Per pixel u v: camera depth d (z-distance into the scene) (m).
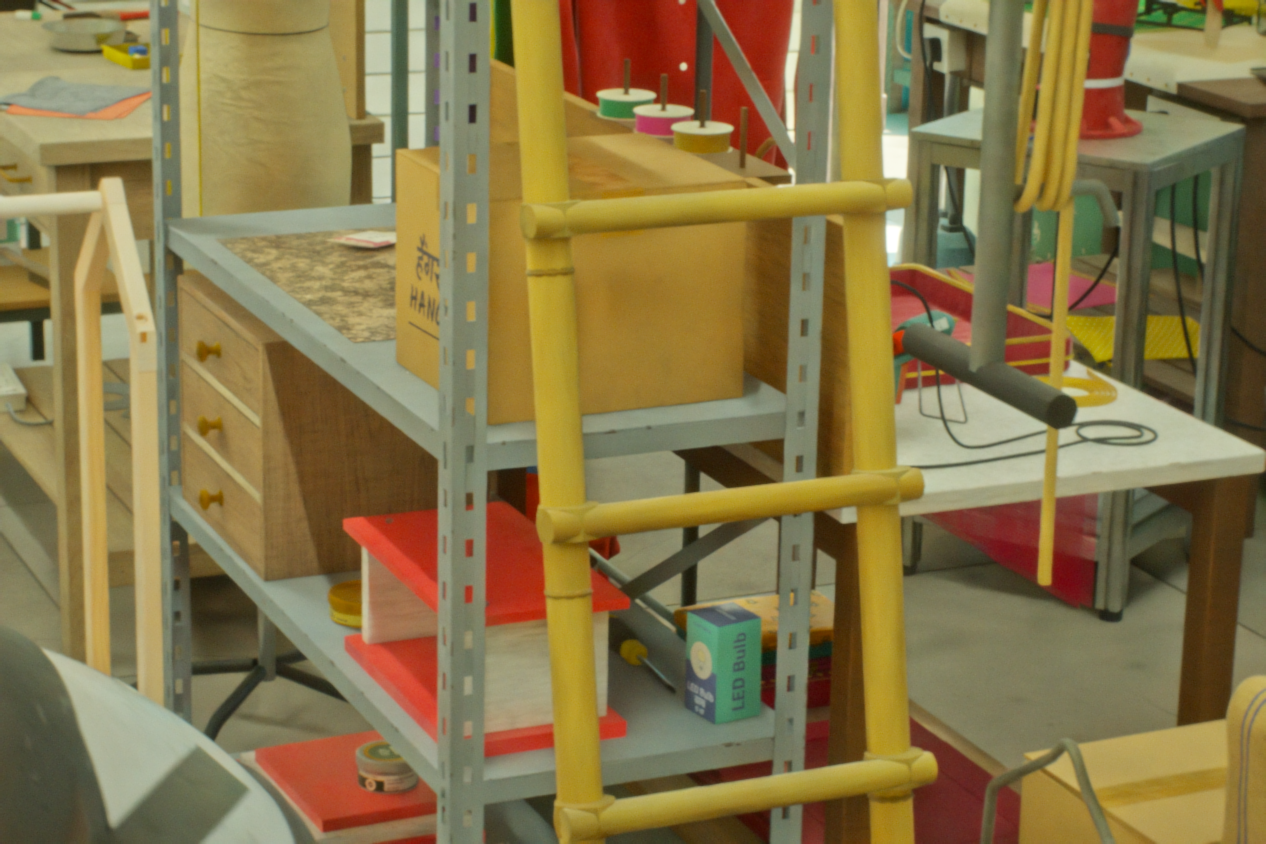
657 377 3.324
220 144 4.382
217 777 0.938
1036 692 4.958
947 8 6.347
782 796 3.095
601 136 3.510
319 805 4.090
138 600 3.405
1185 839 3.244
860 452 3.140
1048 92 2.328
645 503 3.016
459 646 3.243
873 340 3.121
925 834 3.849
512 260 3.215
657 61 4.541
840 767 3.133
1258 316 5.592
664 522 3.019
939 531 5.723
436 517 3.629
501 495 4.404
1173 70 5.636
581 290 3.259
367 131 4.903
